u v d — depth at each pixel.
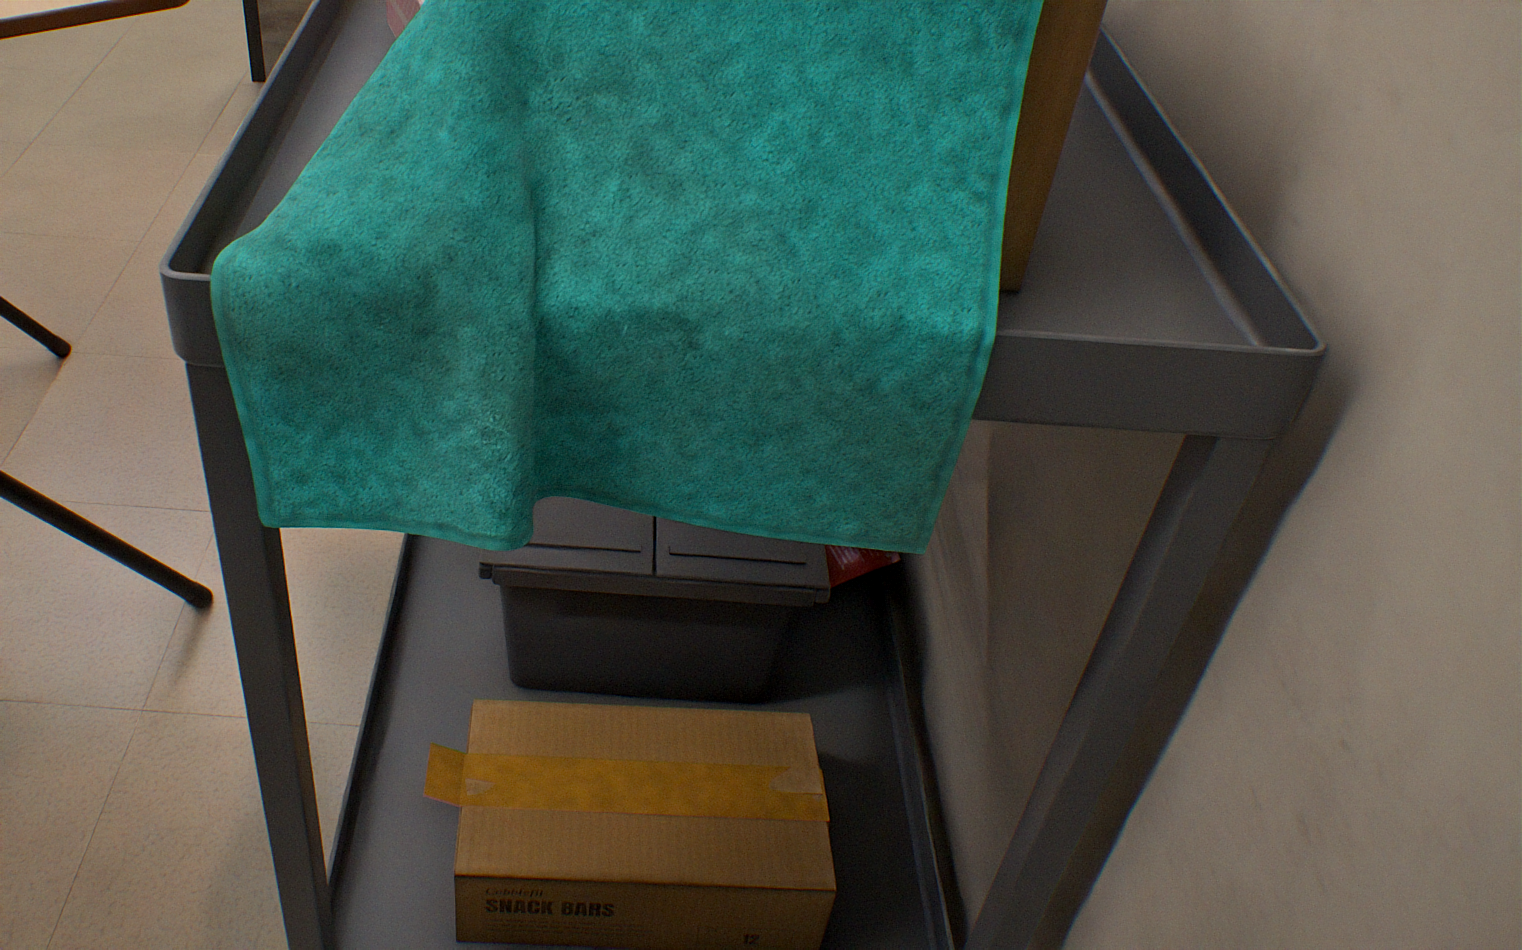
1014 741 0.949
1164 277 0.631
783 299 0.529
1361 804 0.528
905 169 0.531
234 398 0.564
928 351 0.533
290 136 0.703
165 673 1.408
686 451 0.572
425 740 1.159
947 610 1.146
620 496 0.597
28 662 1.411
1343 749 0.542
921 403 0.547
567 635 1.150
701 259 0.530
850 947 1.023
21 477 1.644
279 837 0.791
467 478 0.564
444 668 1.225
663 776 1.024
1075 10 0.528
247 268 0.534
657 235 0.531
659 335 0.536
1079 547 0.849
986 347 0.531
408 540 1.332
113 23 2.794
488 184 0.516
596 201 0.535
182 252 0.563
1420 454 0.505
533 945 1.011
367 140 0.539
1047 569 0.905
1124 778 0.756
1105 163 0.725
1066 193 0.695
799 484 0.577
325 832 1.264
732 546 1.103
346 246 0.525
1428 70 0.516
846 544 0.596
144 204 2.196
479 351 0.536
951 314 0.530
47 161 2.298
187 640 1.446
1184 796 0.680
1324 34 0.595
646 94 0.530
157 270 2.037
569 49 0.529
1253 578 0.625
